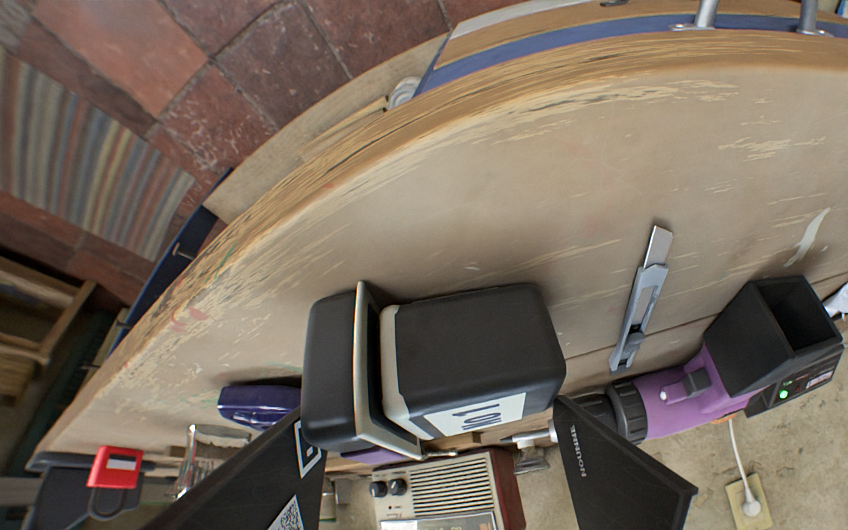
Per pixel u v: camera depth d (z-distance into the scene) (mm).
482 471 383
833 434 486
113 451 117
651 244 95
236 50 300
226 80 335
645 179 74
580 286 113
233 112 400
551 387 87
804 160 72
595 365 199
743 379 156
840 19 139
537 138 57
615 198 78
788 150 69
